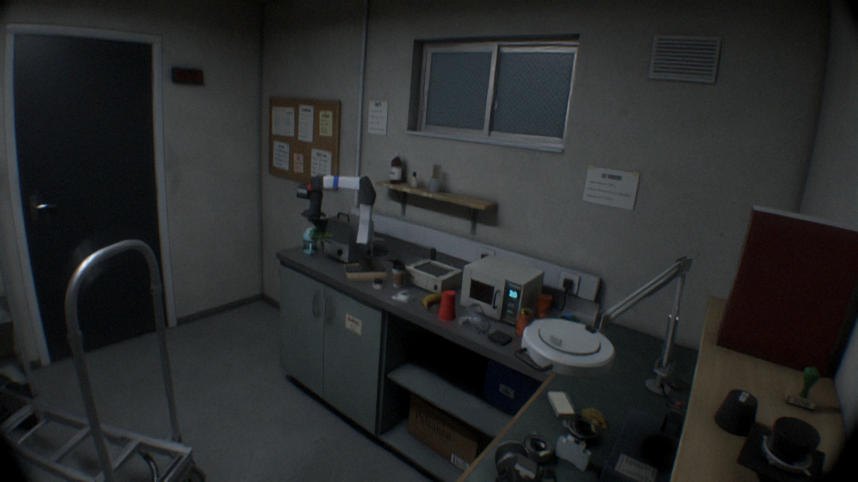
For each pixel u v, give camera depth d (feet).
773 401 1.816
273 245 10.928
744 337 2.260
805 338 2.055
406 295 5.971
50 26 6.477
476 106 7.028
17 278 6.879
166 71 8.403
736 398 1.616
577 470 3.157
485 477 3.051
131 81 7.937
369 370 6.416
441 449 6.254
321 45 8.690
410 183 7.735
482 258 6.149
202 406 7.238
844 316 1.915
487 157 6.670
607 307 5.835
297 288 7.300
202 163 9.515
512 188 6.480
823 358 1.998
